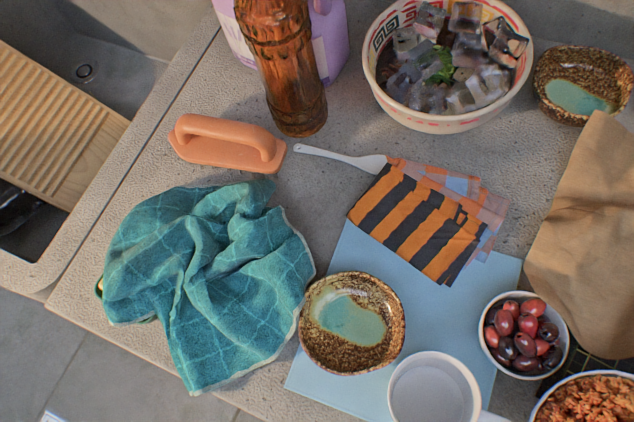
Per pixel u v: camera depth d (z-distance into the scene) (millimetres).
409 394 535
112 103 1137
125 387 1392
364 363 544
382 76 662
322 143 684
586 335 539
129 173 707
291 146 689
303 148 675
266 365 577
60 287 651
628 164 611
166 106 745
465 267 583
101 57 1197
